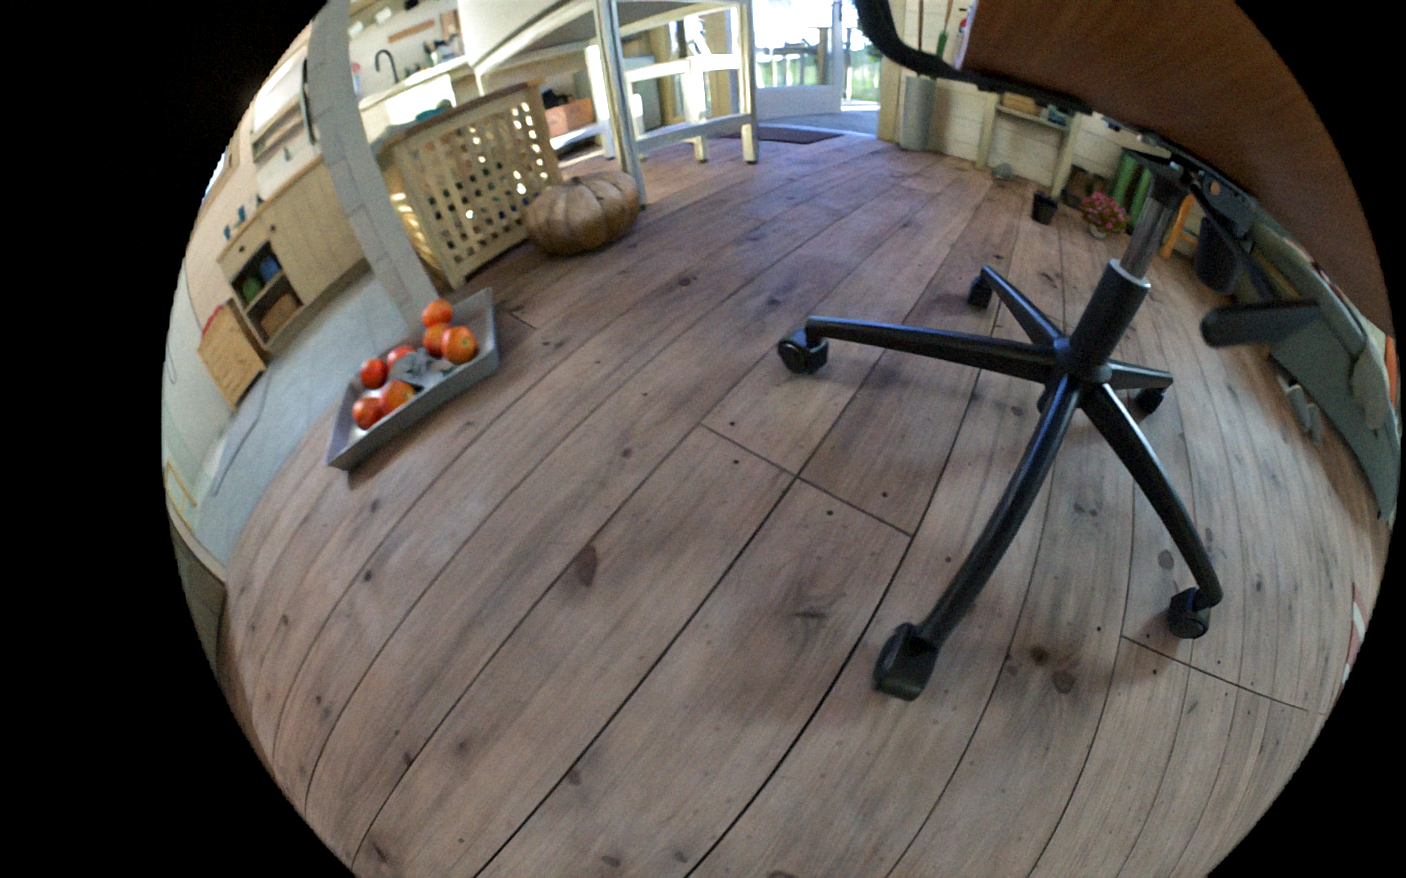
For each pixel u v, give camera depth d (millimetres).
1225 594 280
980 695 283
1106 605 318
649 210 1027
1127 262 241
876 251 803
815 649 326
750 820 220
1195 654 246
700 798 232
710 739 270
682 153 1579
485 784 203
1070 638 303
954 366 562
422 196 604
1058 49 97
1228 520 350
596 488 438
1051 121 1102
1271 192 75
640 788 234
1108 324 279
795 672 312
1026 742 243
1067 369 334
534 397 538
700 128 1033
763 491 435
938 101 1472
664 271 759
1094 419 338
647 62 1886
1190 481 406
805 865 189
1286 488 355
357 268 1177
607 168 1533
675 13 913
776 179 1179
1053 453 298
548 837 182
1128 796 166
